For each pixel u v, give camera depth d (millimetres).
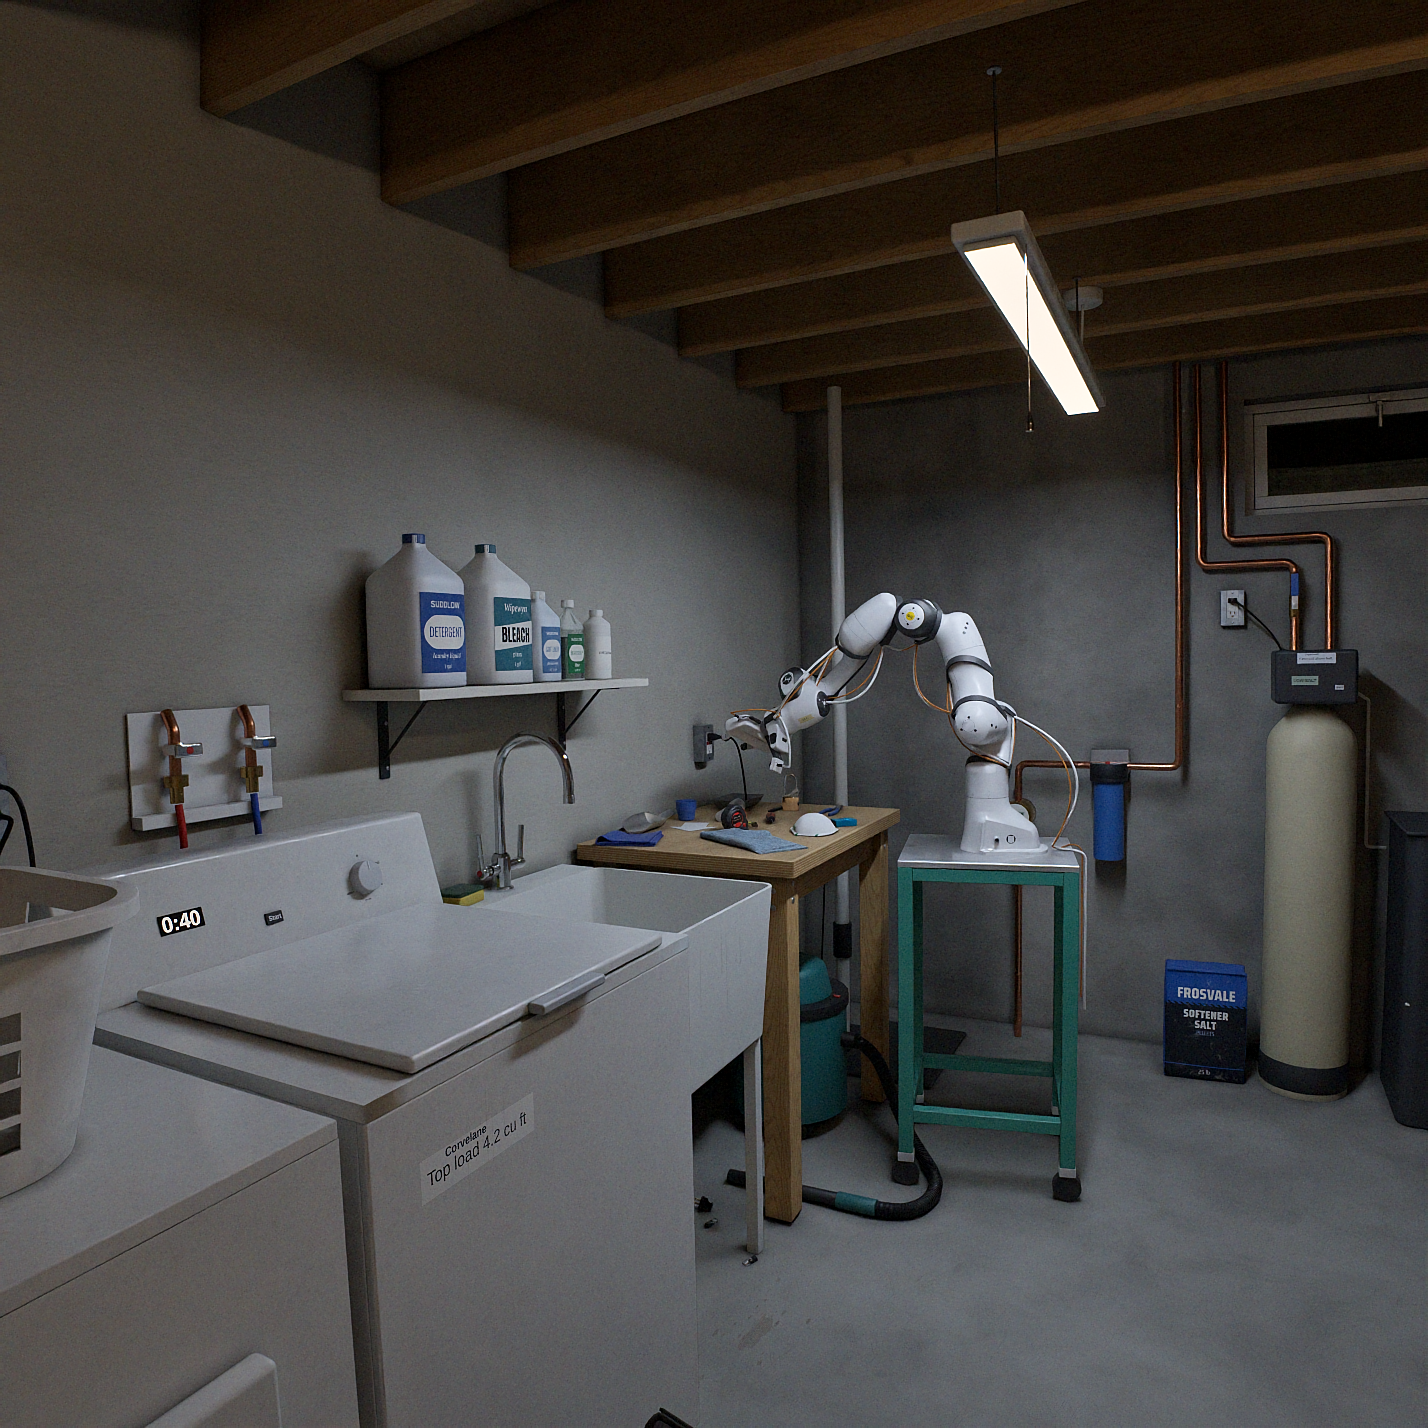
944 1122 2464
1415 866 2648
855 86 1887
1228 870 3239
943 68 1808
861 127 1887
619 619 2728
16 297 1325
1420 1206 2282
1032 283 1611
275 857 1545
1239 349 3017
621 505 2734
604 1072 1374
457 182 1869
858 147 1892
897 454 3681
